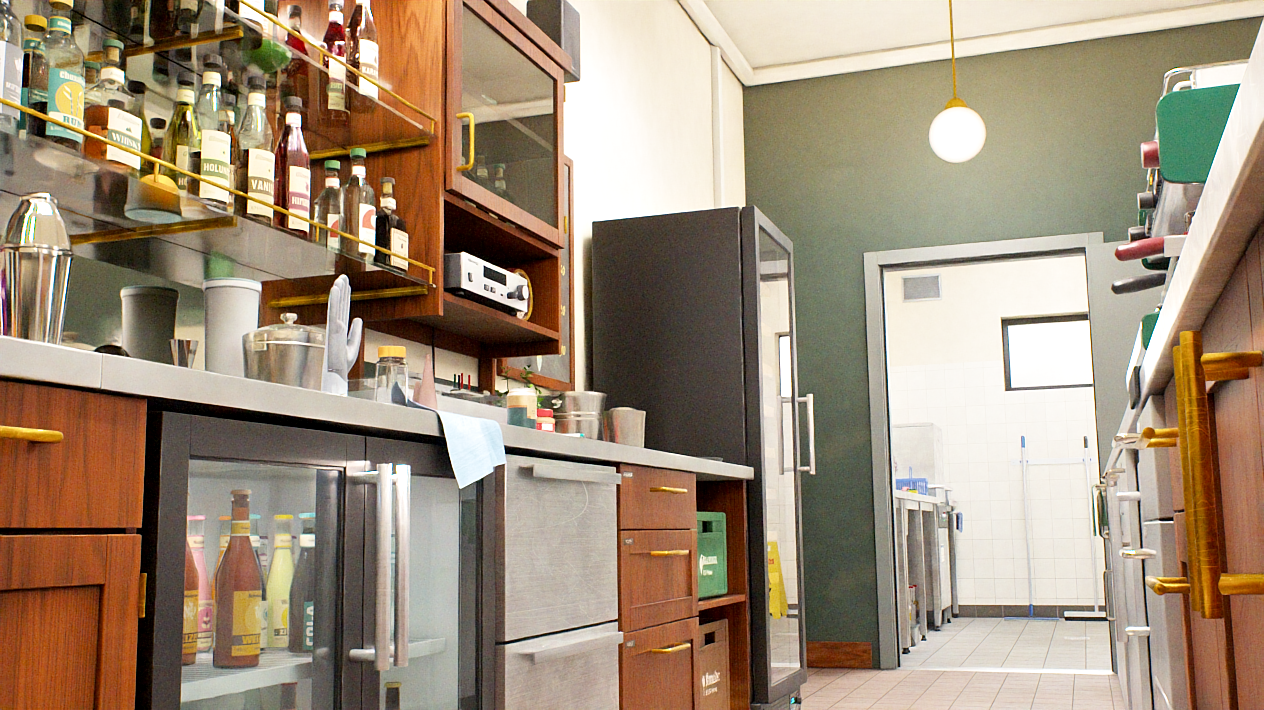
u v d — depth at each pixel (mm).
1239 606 949
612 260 4385
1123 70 6164
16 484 1272
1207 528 701
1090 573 9374
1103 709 4718
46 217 1587
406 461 2011
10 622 1263
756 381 4154
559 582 2562
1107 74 6188
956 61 6453
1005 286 9852
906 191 6456
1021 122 6301
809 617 6349
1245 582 692
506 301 3132
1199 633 1318
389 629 1818
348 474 1849
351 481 1856
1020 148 6287
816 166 6638
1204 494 703
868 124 6570
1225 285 872
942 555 8708
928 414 9929
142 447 1446
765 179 6726
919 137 6469
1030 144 6272
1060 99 6250
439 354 3396
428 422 2062
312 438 1768
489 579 2264
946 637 7915
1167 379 1431
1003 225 6267
